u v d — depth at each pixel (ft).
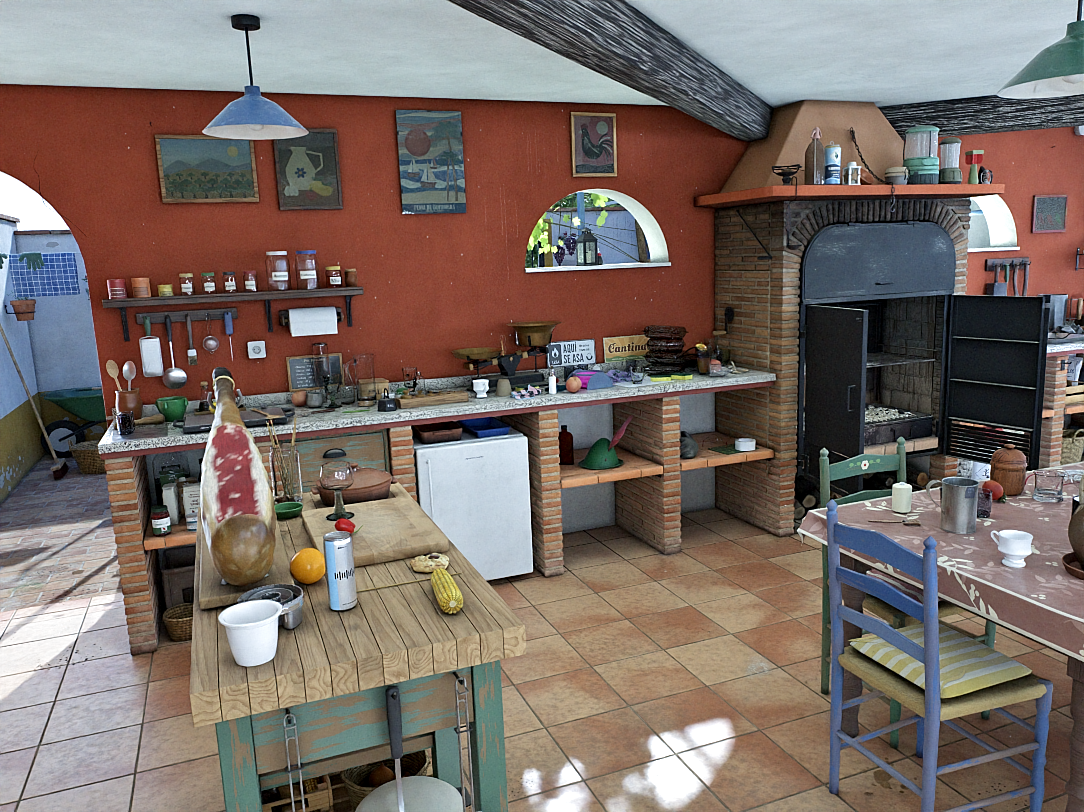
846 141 15.611
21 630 12.585
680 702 9.876
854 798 8.050
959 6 9.626
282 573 6.067
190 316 12.950
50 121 11.927
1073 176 19.602
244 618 5.061
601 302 15.584
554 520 13.725
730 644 11.273
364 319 14.009
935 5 9.547
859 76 13.452
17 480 21.443
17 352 22.969
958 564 7.245
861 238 14.856
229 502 5.755
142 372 12.878
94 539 16.766
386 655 4.986
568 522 16.016
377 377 14.243
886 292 15.258
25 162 11.892
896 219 15.169
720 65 12.248
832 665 7.905
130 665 11.333
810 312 14.491
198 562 6.647
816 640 11.290
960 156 18.240
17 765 9.122
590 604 12.729
